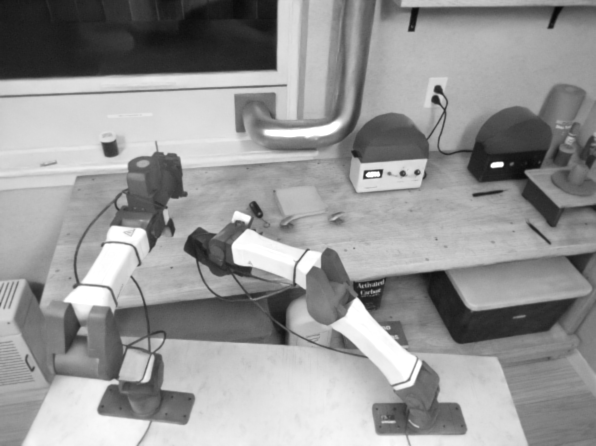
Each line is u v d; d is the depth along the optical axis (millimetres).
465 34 1606
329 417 1034
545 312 1912
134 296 1235
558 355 2185
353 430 1014
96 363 700
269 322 1645
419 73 1665
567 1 1432
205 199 1565
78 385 1066
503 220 1549
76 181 1610
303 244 1415
